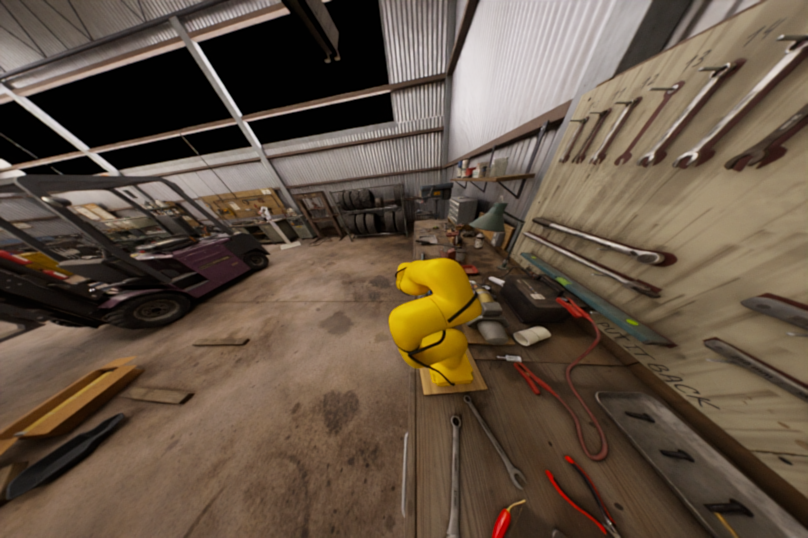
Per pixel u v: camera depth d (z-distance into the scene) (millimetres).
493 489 324
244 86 2955
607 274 489
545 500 308
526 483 326
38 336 2111
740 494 286
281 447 934
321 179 4062
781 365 267
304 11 638
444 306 254
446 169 3568
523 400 443
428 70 2663
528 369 497
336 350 1459
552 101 803
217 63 2784
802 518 264
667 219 378
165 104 3224
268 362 1425
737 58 285
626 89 433
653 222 400
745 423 301
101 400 1252
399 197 3478
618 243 474
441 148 3414
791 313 247
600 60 511
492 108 1414
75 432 1109
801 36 227
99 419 1165
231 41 2593
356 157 3646
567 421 398
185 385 1320
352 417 1021
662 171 380
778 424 272
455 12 2192
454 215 1830
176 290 2090
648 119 397
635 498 300
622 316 456
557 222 678
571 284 595
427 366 333
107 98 3226
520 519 294
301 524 710
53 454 983
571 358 524
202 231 4941
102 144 3851
